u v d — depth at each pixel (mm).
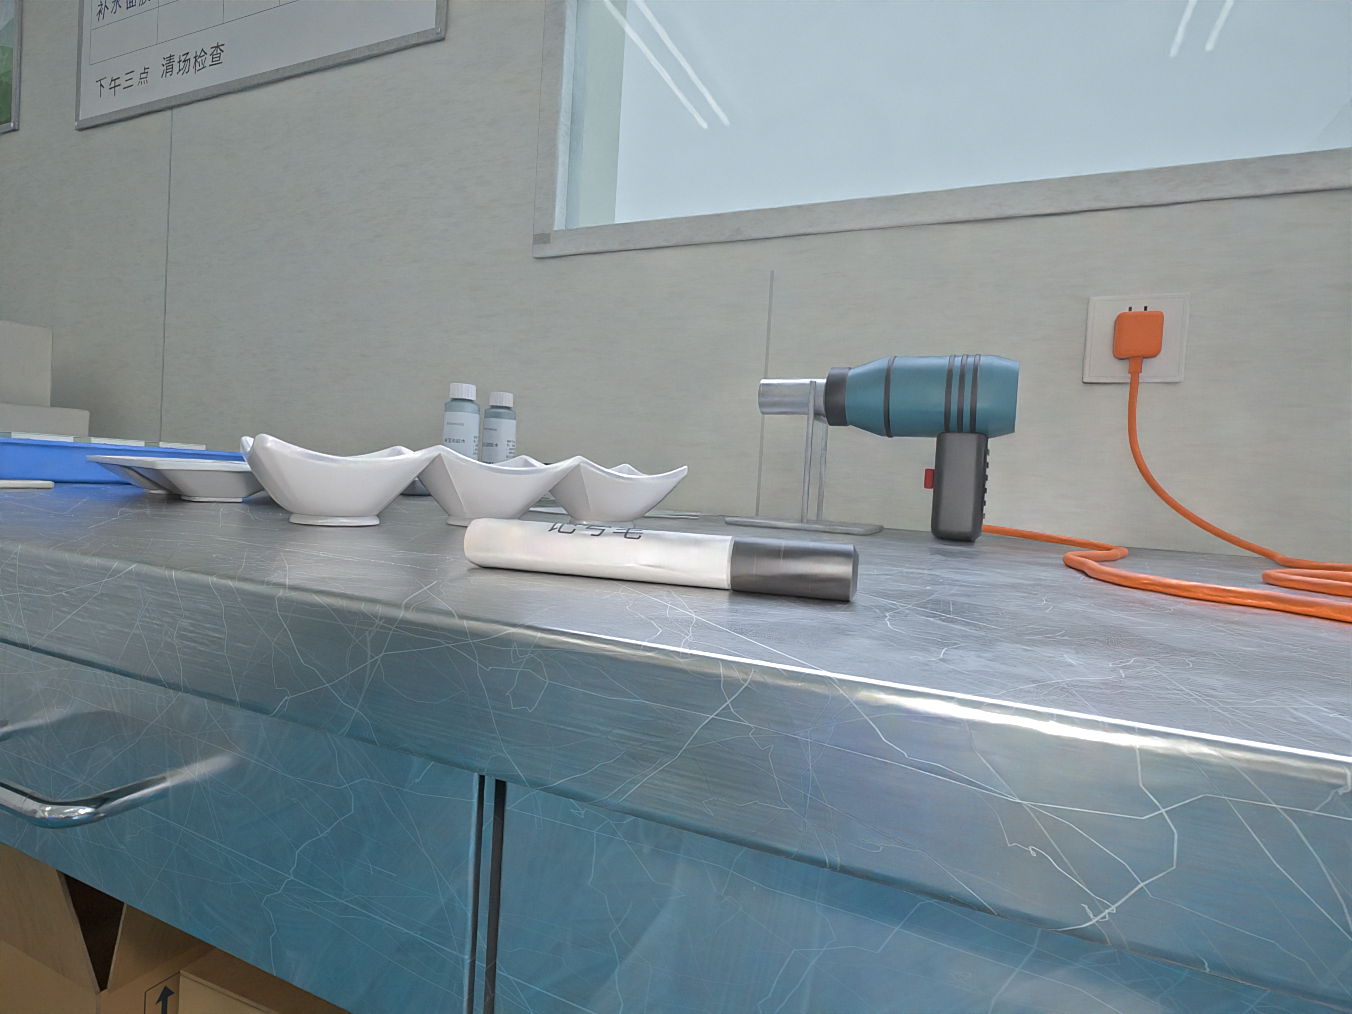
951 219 755
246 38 1201
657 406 901
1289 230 645
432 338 1049
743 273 854
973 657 167
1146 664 170
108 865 309
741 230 849
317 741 257
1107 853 123
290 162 1168
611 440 928
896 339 783
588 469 470
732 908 193
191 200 1271
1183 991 152
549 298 966
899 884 137
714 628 182
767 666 149
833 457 812
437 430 1046
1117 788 122
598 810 210
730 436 862
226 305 1234
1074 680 151
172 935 636
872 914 178
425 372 1055
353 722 194
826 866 143
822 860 143
